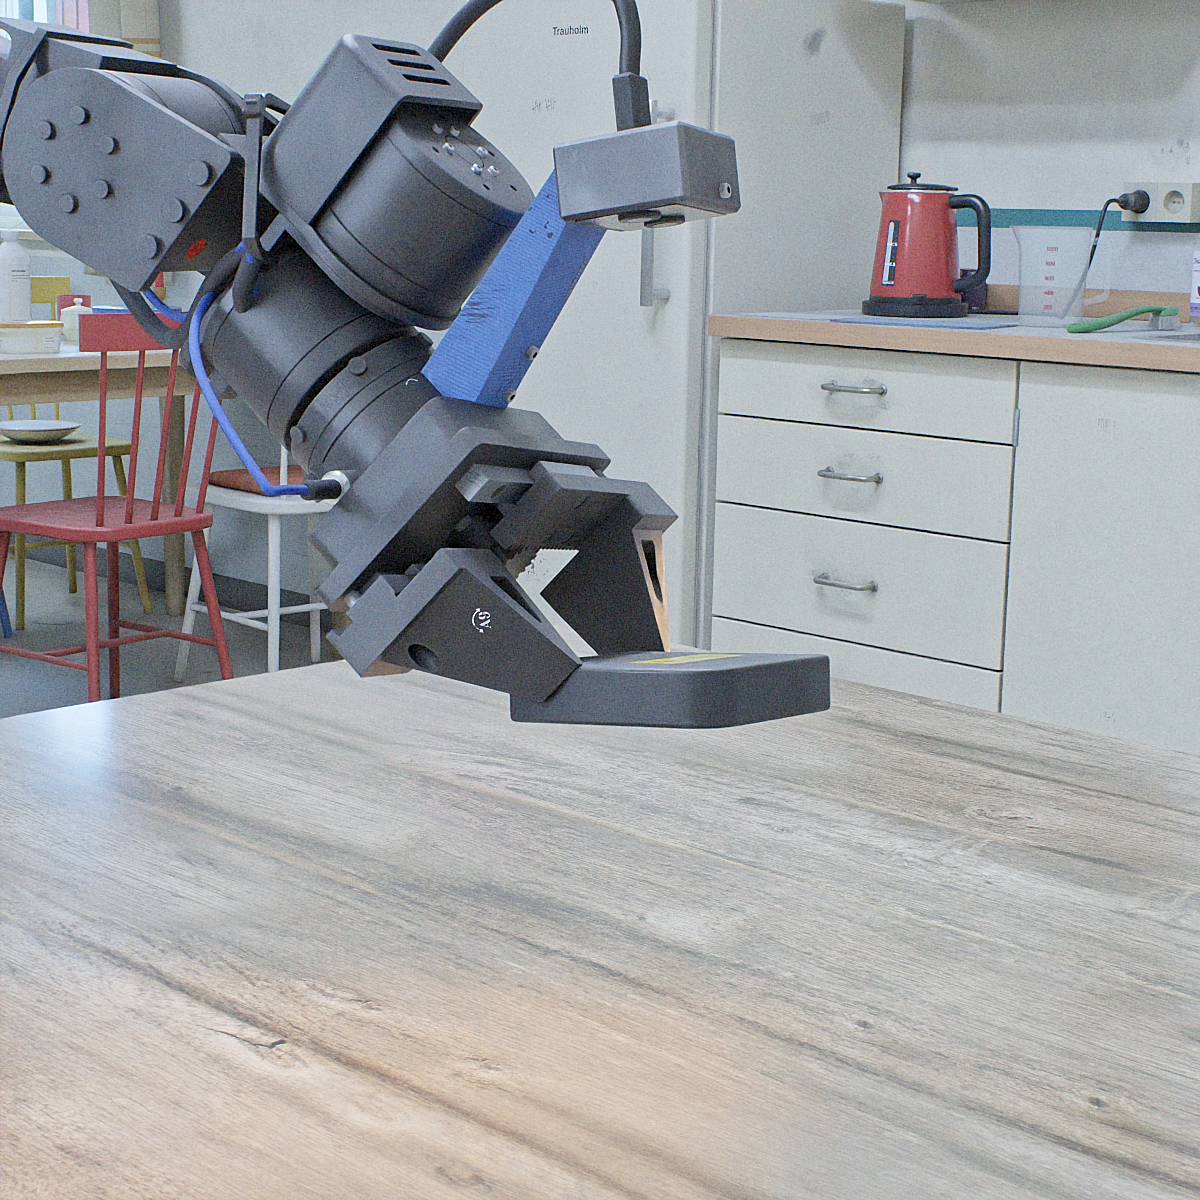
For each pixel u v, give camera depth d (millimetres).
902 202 3604
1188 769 1363
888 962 1002
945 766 1358
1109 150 3697
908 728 1456
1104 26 3676
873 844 1188
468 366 654
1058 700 3216
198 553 4328
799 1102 843
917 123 3972
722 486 3643
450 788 1285
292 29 5240
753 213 3703
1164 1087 865
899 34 3919
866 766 1355
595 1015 929
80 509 4324
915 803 1272
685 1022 923
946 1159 795
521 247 641
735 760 1363
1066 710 3208
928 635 3373
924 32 3937
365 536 625
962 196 3597
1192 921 1069
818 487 3495
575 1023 920
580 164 621
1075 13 3712
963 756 1384
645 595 686
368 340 663
